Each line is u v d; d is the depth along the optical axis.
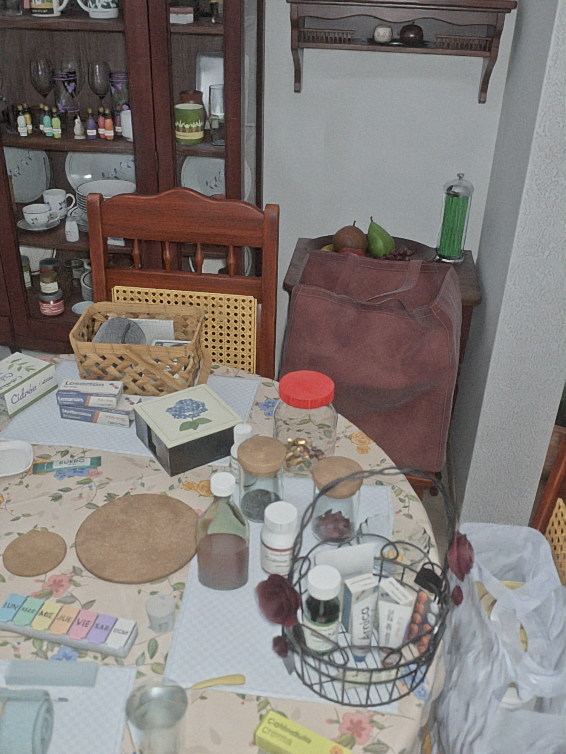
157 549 1.128
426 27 2.058
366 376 1.685
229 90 1.841
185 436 1.278
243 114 1.899
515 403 2.001
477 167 2.244
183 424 1.309
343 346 1.697
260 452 1.157
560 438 2.380
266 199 2.385
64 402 1.419
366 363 1.694
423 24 2.055
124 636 0.972
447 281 1.719
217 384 1.557
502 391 1.988
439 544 2.251
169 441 1.265
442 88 2.143
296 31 1.975
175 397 1.384
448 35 1.940
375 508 1.237
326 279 1.888
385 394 1.710
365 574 0.994
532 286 1.826
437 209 2.327
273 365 1.719
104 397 1.408
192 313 1.590
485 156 2.225
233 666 0.965
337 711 0.915
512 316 1.874
